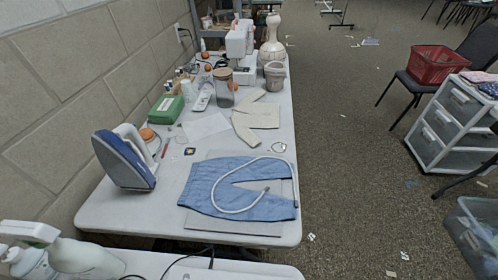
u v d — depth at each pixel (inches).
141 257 23.01
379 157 71.10
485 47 63.69
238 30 45.75
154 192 29.09
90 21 29.03
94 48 29.80
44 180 24.05
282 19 203.65
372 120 85.79
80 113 28.05
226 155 33.25
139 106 40.57
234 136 37.17
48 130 24.20
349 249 50.12
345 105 94.07
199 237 24.62
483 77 51.76
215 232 24.84
